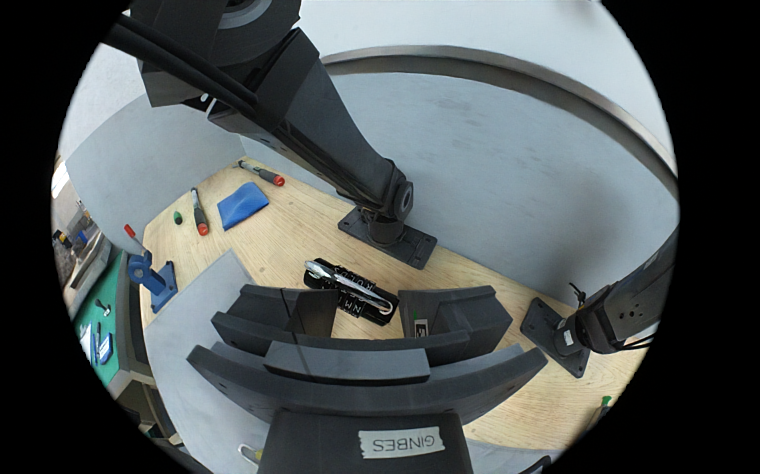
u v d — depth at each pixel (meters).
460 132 0.204
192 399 0.097
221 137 0.645
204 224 0.378
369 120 0.280
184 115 0.455
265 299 0.057
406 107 0.230
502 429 0.077
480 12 0.087
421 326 0.071
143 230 0.421
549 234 0.181
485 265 0.294
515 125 0.153
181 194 0.565
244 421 0.103
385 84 0.225
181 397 0.089
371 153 0.153
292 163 0.525
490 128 0.176
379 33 0.163
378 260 0.316
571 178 0.129
